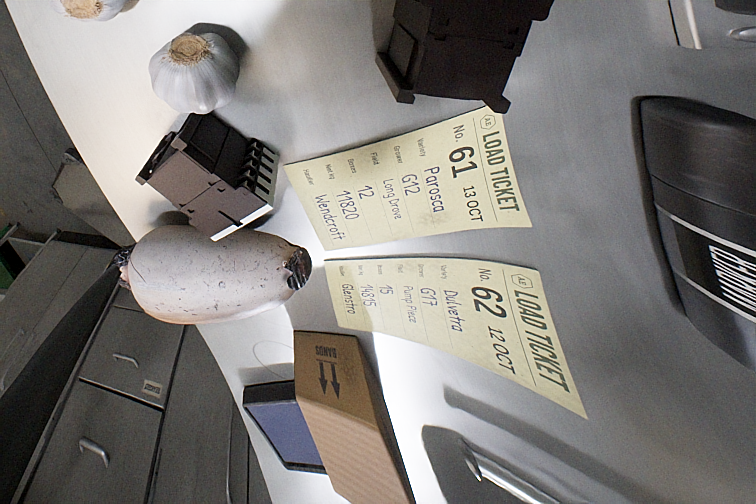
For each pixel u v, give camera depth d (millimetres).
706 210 124
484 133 152
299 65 177
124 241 1159
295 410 257
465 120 154
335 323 226
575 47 129
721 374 152
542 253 159
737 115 115
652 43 122
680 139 119
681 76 122
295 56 176
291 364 259
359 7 159
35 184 1845
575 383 175
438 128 159
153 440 797
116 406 881
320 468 262
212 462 733
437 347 199
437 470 229
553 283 162
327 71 173
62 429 896
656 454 172
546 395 181
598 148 137
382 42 160
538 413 188
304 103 181
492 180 156
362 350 221
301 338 234
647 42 122
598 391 172
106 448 826
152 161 186
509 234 162
